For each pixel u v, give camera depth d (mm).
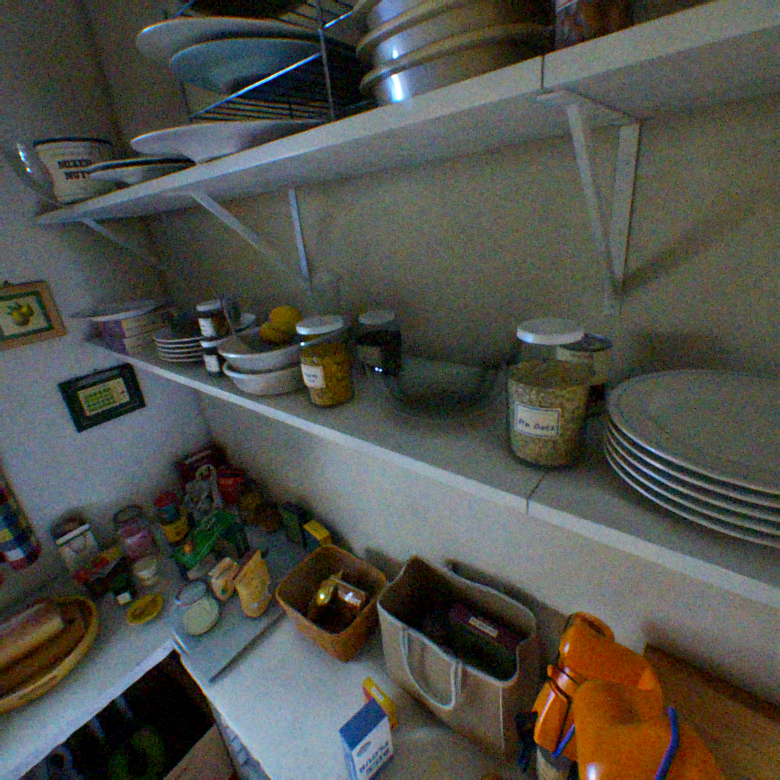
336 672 1117
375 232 904
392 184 834
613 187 599
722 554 374
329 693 1070
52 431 1462
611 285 613
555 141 626
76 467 1537
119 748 1524
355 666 1126
